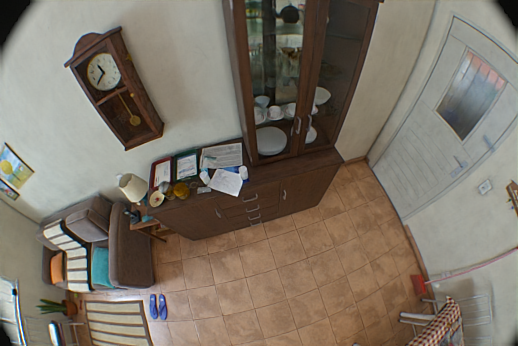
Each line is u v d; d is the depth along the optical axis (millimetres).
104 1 212
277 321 1269
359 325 1165
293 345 1133
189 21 504
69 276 940
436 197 1121
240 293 1416
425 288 1114
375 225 1689
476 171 646
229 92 918
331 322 1223
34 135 413
